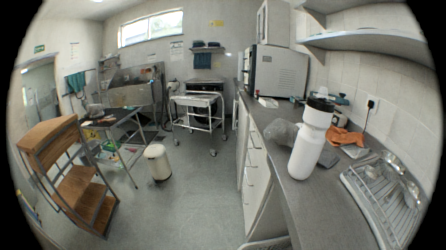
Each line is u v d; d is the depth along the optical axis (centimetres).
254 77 102.8
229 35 227.5
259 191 56.2
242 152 103.5
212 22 215.1
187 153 184.2
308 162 26.5
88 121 92.3
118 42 218.2
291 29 118.0
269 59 95.7
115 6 145.2
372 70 35.0
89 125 84.0
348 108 58.3
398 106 21.4
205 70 259.0
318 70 86.2
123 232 69.7
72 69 138.7
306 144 25.6
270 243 60.0
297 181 30.0
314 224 18.4
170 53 241.2
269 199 47.6
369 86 39.4
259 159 60.7
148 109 296.5
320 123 22.5
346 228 14.6
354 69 48.6
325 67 76.7
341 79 61.9
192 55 245.0
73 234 36.5
